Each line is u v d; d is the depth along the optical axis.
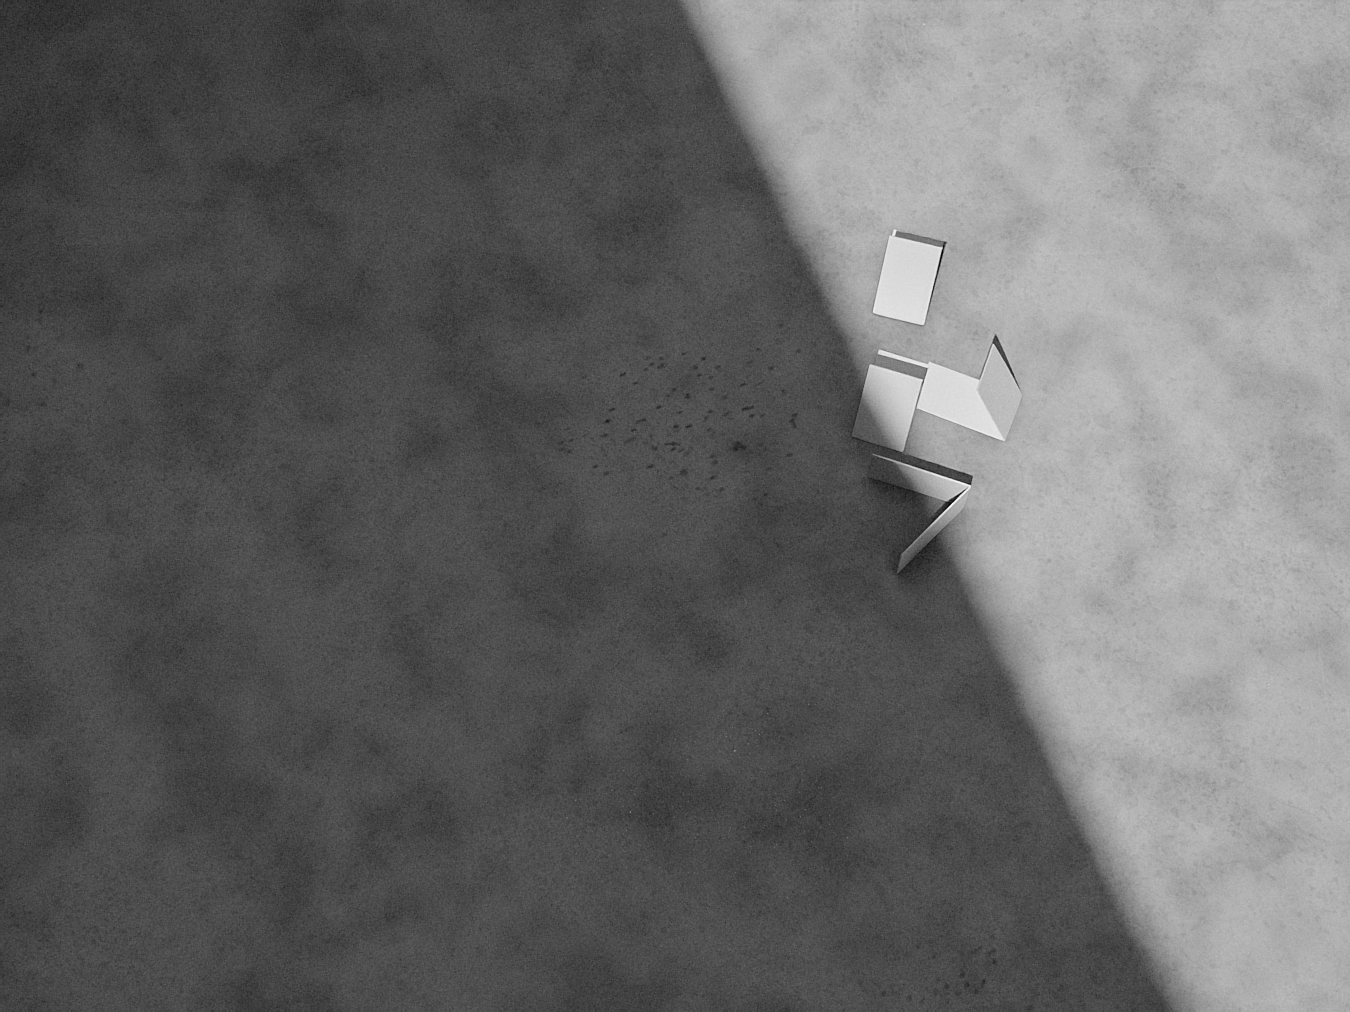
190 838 1.217
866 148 1.374
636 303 1.334
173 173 1.362
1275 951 1.202
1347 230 1.357
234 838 1.217
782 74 1.392
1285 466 1.302
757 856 1.217
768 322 1.331
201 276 1.338
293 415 1.306
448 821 1.222
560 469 1.296
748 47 1.398
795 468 1.298
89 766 1.230
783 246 1.349
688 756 1.236
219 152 1.368
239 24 1.400
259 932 1.199
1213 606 1.271
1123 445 1.305
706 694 1.249
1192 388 1.319
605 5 1.408
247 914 1.203
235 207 1.354
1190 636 1.264
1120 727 1.245
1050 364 1.323
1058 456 1.302
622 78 1.389
